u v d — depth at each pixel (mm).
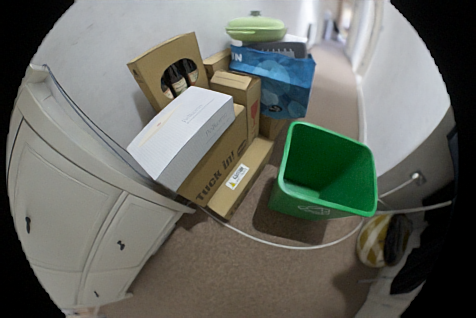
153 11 210
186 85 452
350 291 420
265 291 571
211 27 439
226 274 650
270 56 403
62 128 118
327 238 664
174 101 406
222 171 615
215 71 507
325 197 702
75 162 167
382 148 544
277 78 442
